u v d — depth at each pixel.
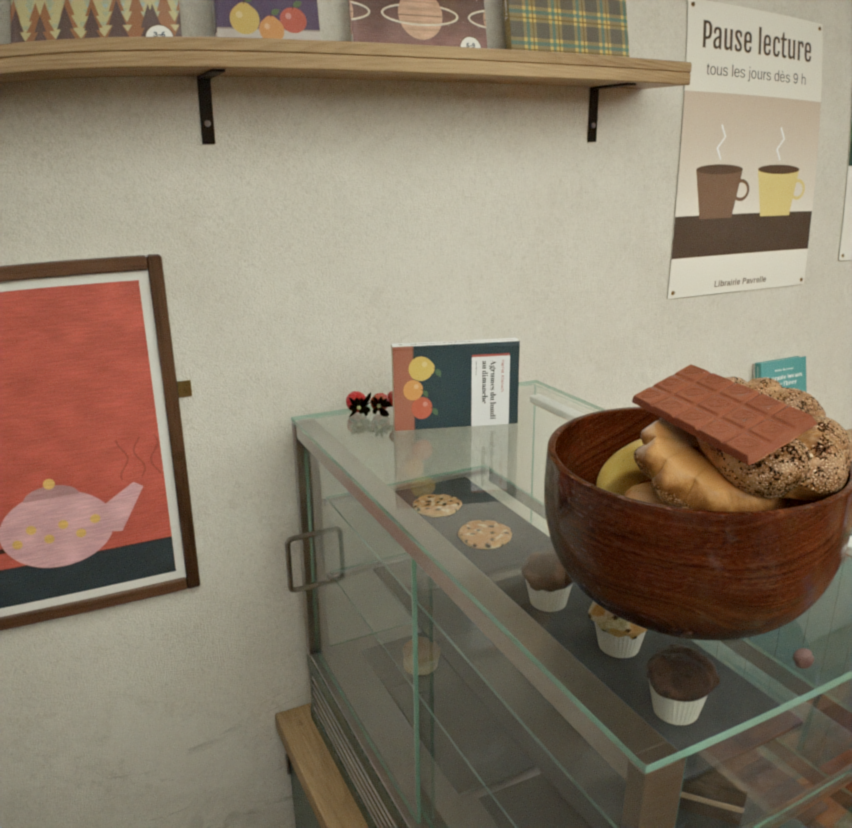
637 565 0.649
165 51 1.025
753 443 0.629
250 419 1.356
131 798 1.464
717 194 1.665
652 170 1.579
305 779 1.379
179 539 1.353
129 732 1.424
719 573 0.624
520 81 1.338
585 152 1.499
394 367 1.224
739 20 1.565
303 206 1.292
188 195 1.211
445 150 1.373
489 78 1.279
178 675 1.436
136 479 1.291
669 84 1.398
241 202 1.248
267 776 1.587
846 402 2.066
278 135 1.244
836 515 0.633
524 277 1.518
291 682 1.548
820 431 0.685
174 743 1.472
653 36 1.492
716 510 0.666
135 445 1.274
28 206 1.118
